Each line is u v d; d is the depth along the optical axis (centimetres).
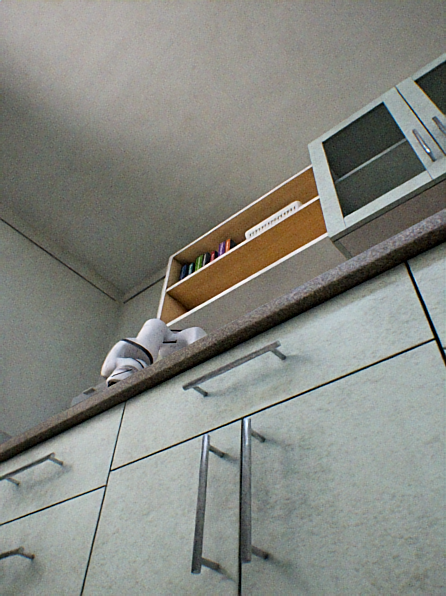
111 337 271.7
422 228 69.3
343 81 207.8
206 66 206.1
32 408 210.5
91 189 250.9
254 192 248.0
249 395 75.1
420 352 59.3
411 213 127.9
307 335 75.0
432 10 186.9
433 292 63.8
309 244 154.2
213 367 86.1
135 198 253.5
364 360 64.4
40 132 230.1
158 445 82.3
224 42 199.1
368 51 198.8
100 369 253.0
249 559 52.5
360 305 71.5
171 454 78.5
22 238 257.5
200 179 244.2
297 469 60.4
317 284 77.3
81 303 267.0
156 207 256.8
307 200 198.6
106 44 201.5
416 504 48.0
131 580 66.7
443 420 51.8
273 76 207.8
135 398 97.0
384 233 132.7
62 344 241.9
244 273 195.2
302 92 211.9
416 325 62.3
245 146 230.8
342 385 64.2
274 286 166.2
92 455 94.1
